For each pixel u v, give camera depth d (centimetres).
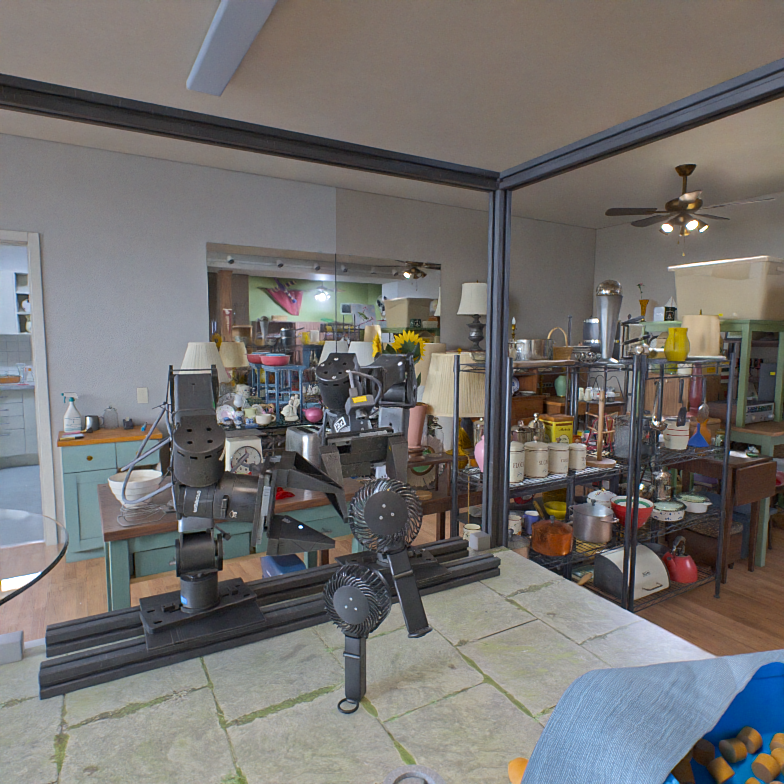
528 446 226.7
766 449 336.4
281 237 433.9
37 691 81.4
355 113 304.3
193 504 67.8
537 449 225.2
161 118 92.6
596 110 298.5
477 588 115.6
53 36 227.5
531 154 370.8
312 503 190.0
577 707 63.3
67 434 352.5
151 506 173.1
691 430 336.1
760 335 477.8
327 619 101.3
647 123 94.6
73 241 361.5
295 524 74.5
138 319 385.8
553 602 109.7
